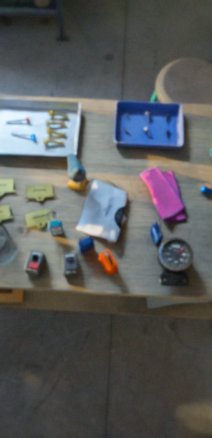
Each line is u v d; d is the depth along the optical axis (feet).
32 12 7.060
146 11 7.928
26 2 7.241
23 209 3.360
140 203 3.384
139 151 3.588
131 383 5.230
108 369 5.297
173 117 3.724
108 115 3.744
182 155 3.572
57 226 3.079
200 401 5.146
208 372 5.284
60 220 3.085
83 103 3.799
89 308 4.646
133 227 3.297
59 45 7.568
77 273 3.014
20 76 7.269
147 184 3.394
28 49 7.527
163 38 7.643
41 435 4.991
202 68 4.984
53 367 5.306
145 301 4.680
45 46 7.558
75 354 5.371
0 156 3.565
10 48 7.537
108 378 5.253
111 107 3.781
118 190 3.358
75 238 3.258
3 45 7.566
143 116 3.728
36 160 3.550
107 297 4.698
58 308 4.646
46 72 7.306
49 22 7.806
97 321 5.543
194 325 5.524
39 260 3.042
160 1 8.041
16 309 5.607
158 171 3.466
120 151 3.588
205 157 3.564
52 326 5.516
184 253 3.038
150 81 7.226
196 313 4.626
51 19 7.838
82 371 5.287
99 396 5.168
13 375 5.266
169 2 8.030
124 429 5.018
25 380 5.242
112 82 7.216
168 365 5.318
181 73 4.951
